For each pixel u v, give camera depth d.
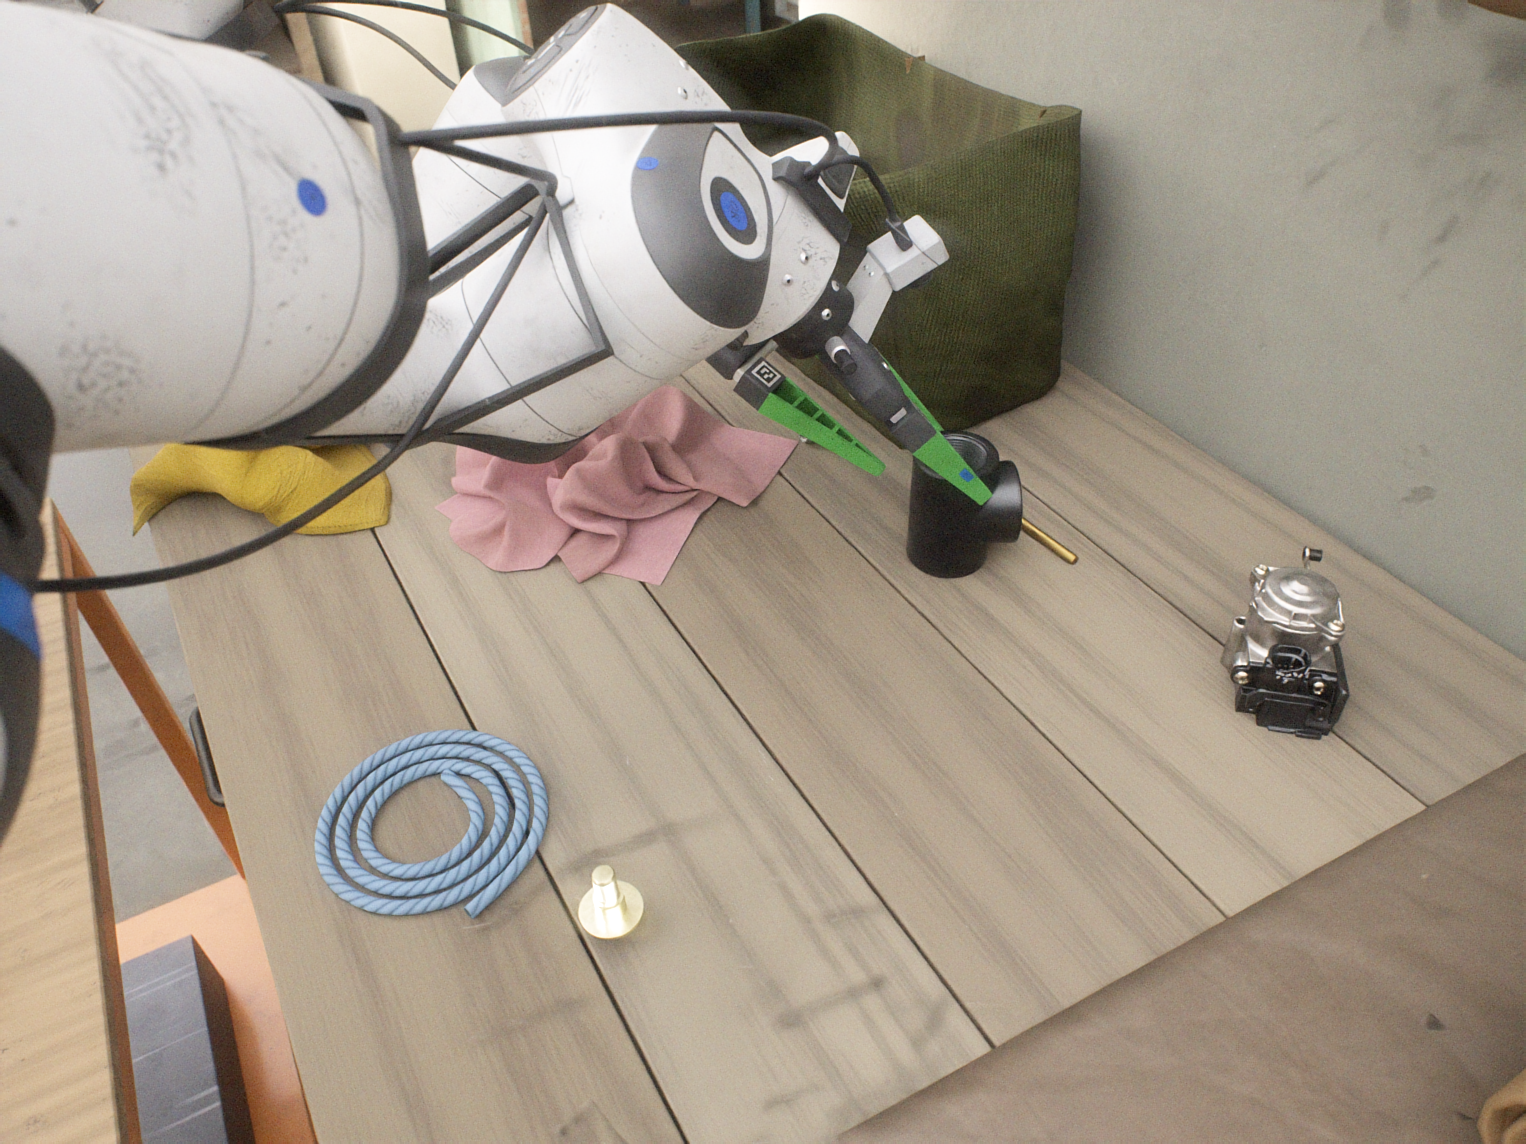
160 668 1.885
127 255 0.258
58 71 0.251
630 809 0.660
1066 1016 0.557
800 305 0.608
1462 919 0.588
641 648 0.756
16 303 0.243
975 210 0.809
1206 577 0.788
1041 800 0.654
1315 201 0.745
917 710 0.708
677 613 0.780
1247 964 0.574
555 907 0.613
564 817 0.657
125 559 2.099
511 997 0.576
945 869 0.622
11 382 0.241
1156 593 0.783
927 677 0.728
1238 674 0.681
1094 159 0.902
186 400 0.292
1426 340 0.713
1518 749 0.669
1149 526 0.831
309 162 0.302
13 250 0.239
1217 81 0.777
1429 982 0.563
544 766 0.685
